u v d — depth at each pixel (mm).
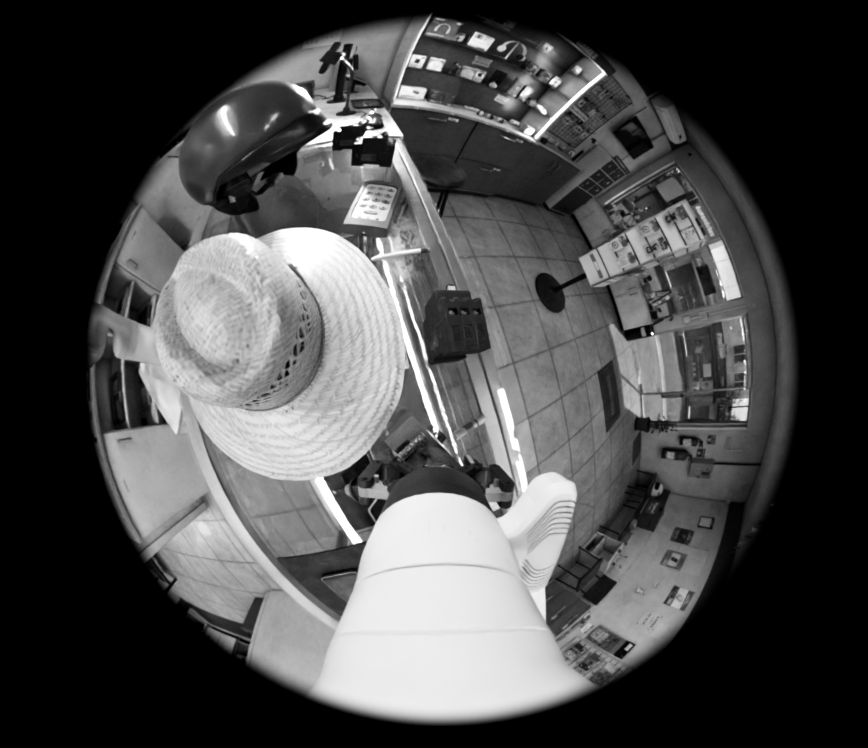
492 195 1666
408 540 57
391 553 51
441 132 732
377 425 247
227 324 83
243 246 78
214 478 152
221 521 595
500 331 1473
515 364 1492
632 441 2273
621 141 587
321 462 213
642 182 1071
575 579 1442
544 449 1536
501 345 1464
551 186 1460
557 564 1583
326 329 206
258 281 91
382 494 147
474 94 503
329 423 211
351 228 250
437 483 105
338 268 228
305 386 186
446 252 319
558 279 1812
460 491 99
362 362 234
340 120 249
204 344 74
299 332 140
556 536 74
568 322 1781
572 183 1442
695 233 315
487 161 1070
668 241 531
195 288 64
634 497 2245
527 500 87
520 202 1813
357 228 251
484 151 954
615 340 2170
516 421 1453
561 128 756
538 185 1456
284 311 113
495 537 63
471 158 1025
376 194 260
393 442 217
